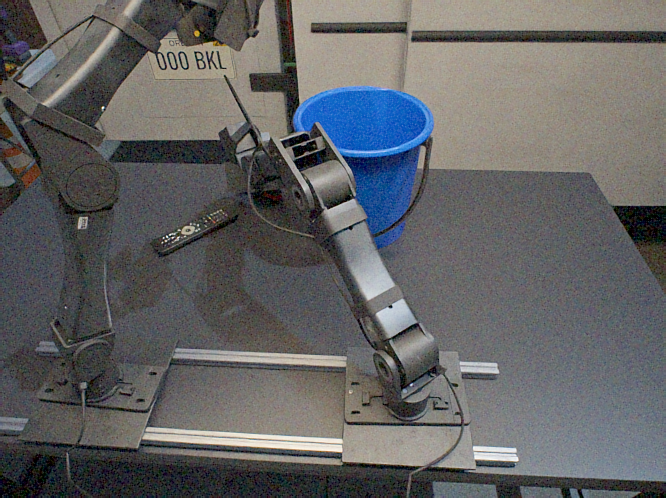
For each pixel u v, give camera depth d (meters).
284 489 1.290
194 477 1.318
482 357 0.747
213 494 1.283
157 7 0.440
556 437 0.646
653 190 1.478
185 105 1.610
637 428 0.653
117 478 1.318
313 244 0.957
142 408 0.653
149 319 0.818
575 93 1.235
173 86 1.558
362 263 0.590
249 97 1.581
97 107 0.448
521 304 0.828
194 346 0.773
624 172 1.424
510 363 0.738
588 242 0.946
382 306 0.574
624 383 0.706
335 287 0.867
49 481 1.313
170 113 1.635
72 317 0.559
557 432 0.652
